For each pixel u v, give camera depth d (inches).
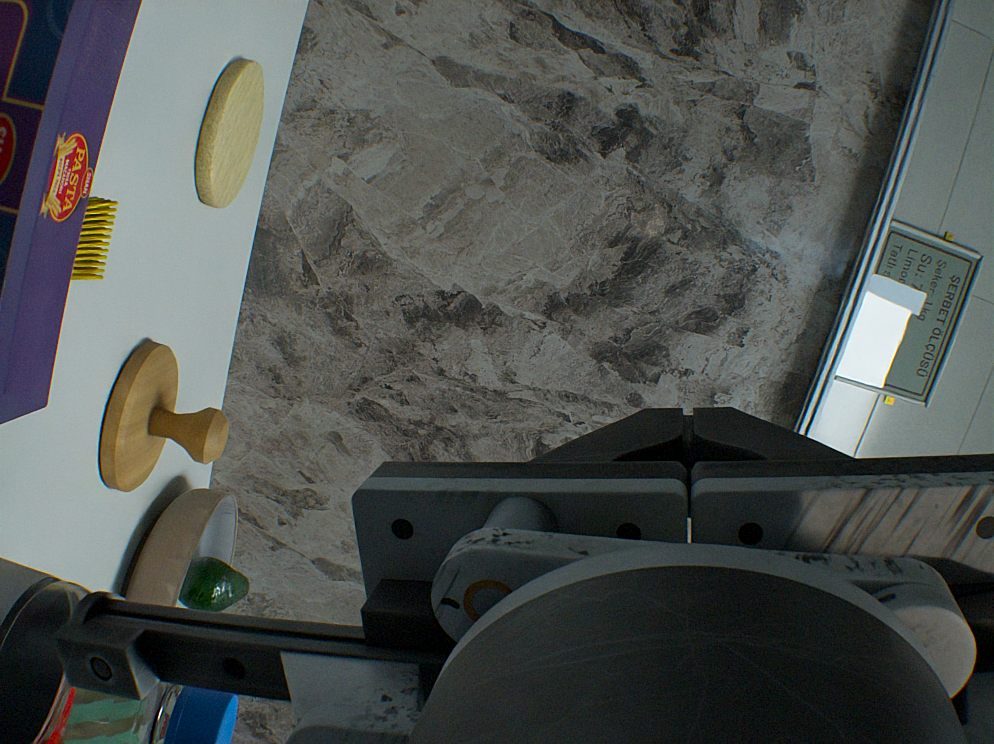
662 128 35.32
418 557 4.03
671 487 3.67
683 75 34.63
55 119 6.84
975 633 3.13
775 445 5.26
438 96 34.84
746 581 2.46
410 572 4.07
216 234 30.32
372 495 4.00
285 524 40.75
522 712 2.08
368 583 4.15
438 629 3.75
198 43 22.45
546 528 3.62
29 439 18.25
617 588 2.53
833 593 2.49
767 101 34.95
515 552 3.10
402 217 36.37
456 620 3.25
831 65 34.44
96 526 24.46
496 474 4.05
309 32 33.92
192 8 21.09
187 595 33.69
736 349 38.32
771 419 39.38
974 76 64.44
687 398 39.00
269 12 28.42
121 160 19.63
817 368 38.45
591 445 5.64
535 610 2.64
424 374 38.51
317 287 37.25
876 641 2.30
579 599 2.56
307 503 40.41
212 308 32.60
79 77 7.01
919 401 72.33
